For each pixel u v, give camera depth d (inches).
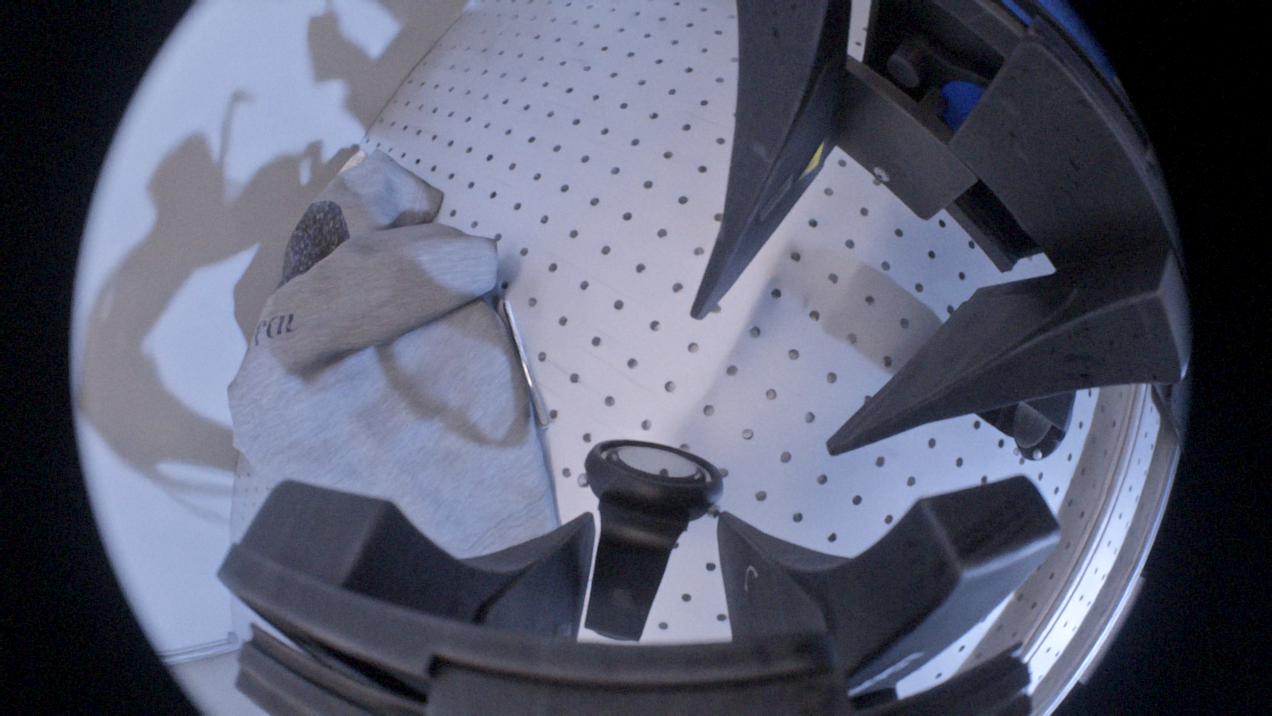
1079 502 6.19
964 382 2.98
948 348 3.77
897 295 8.44
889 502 7.97
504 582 2.45
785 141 3.12
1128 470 4.98
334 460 7.96
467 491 9.34
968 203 3.77
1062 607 5.16
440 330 9.49
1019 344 2.38
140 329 6.96
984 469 7.40
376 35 10.67
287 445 7.35
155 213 6.16
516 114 11.43
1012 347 2.47
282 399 7.13
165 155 5.52
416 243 8.71
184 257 8.23
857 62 2.99
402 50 12.17
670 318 9.62
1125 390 5.90
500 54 12.25
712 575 8.72
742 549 3.95
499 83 11.84
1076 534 6.03
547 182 10.81
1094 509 5.83
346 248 8.26
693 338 9.45
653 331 9.68
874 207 8.75
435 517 8.98
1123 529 5.07
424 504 8.83
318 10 7.75
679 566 8.92
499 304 10.69
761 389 8.98
